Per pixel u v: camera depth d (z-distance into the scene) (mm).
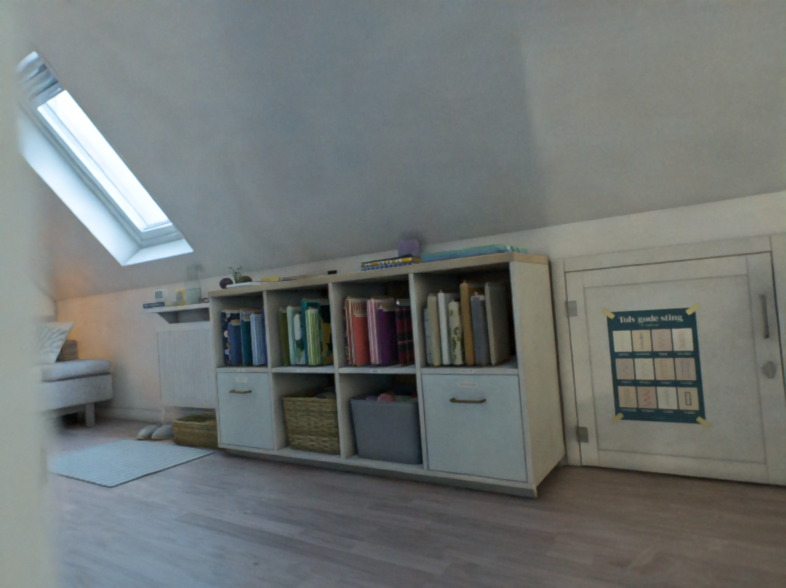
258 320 2288
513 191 1862
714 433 1621
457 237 2106
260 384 2219
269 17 1749
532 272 1722
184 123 2234
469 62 1604
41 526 160
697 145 1524
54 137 2976
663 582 1085
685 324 1660
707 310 1626
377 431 1910
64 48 2193
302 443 2134
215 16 1822
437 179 1948
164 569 1312
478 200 1944
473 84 1647
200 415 2853
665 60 1406
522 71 1564
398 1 1558
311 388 2381
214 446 2515
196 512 1690
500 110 1673
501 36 1518
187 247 2979
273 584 1198
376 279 1997
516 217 1933
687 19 1325
